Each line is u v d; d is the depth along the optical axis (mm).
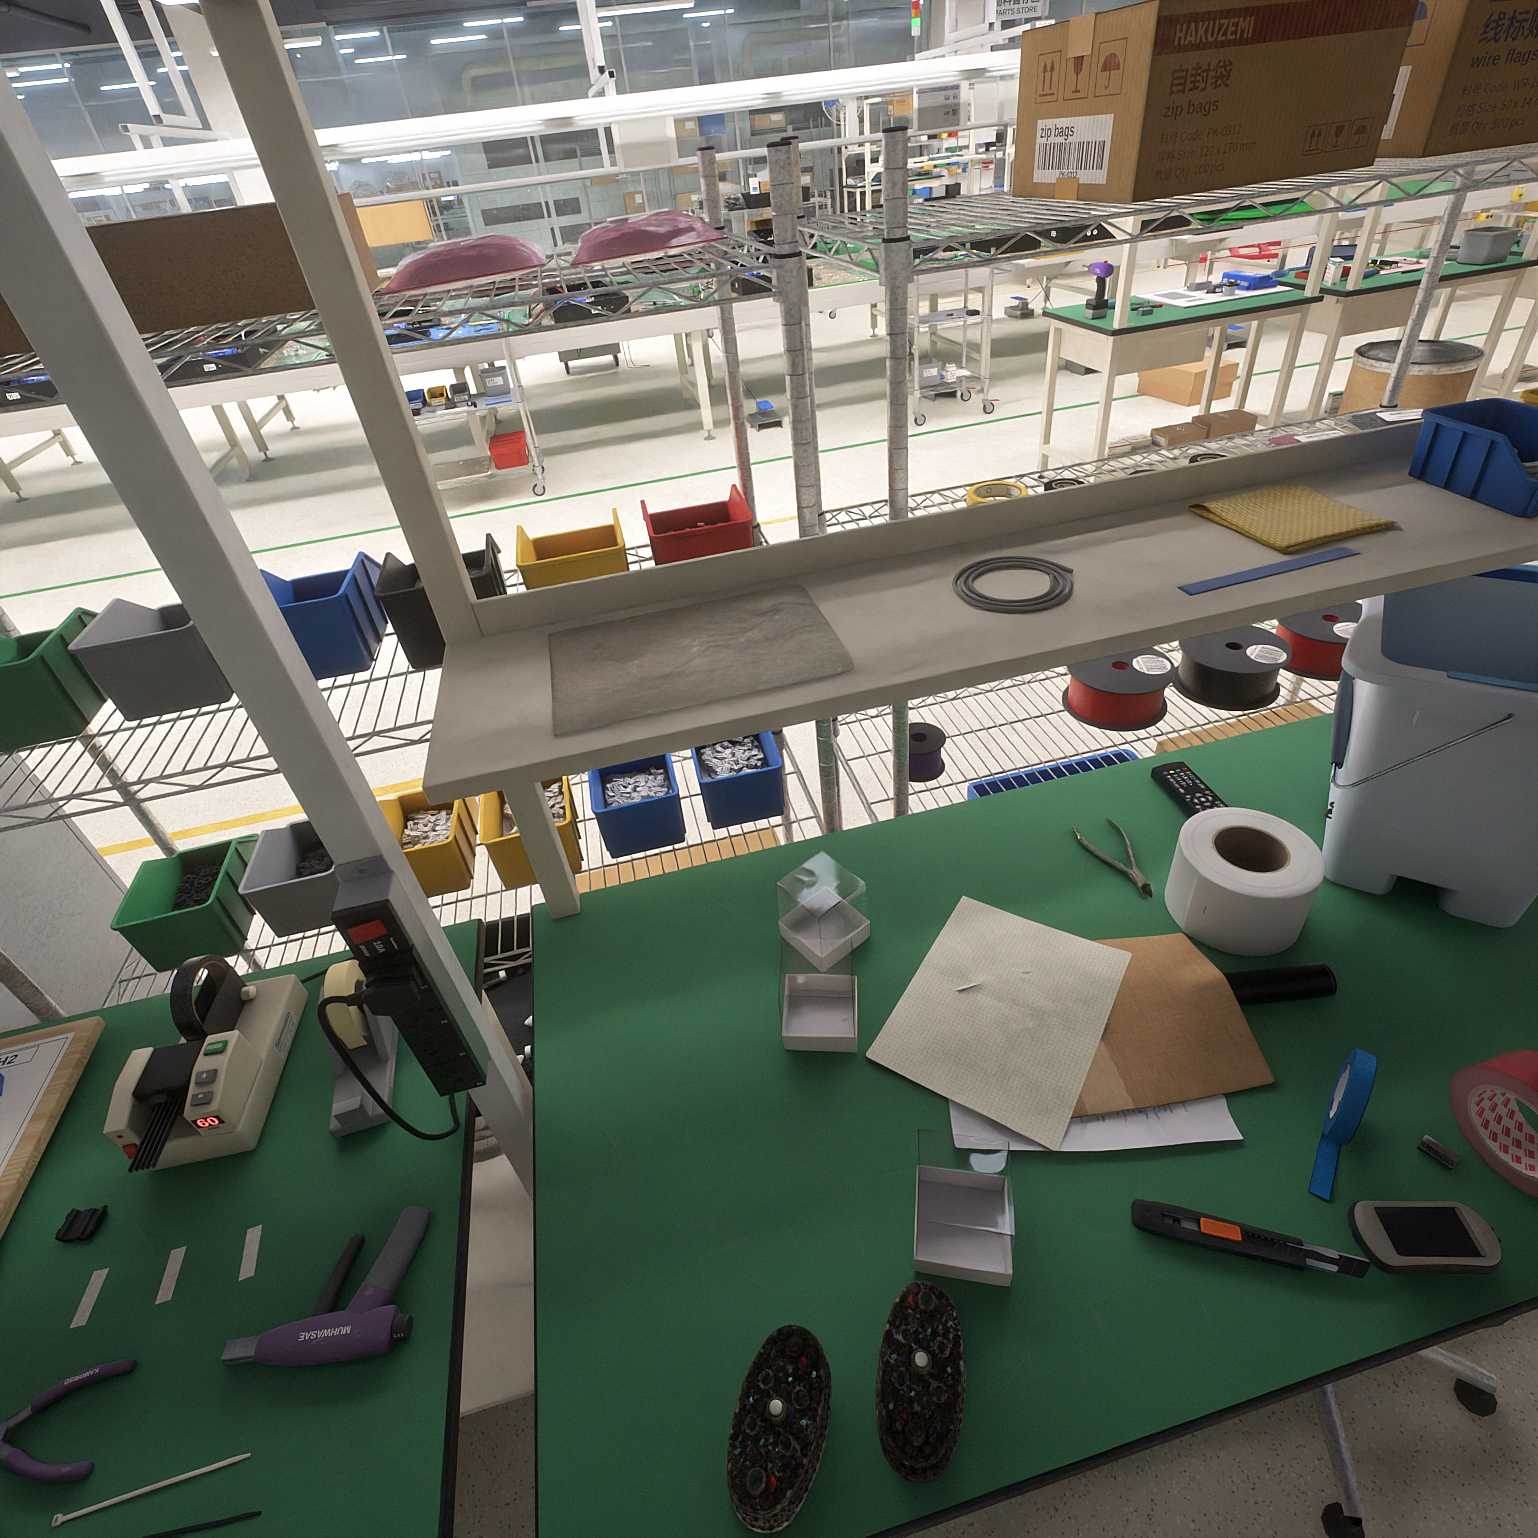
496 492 5008
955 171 13286
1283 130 952
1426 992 931
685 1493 649
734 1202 823
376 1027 965
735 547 1183
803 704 726
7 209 417
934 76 4965
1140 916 1056
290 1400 725
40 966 1334
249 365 4634
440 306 830
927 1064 920
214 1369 751
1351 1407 1219
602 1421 691
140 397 475
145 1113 885
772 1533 626
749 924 1110
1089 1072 891
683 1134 884
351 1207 857
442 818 1544
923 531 941
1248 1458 1186
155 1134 854
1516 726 825
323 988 979
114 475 493
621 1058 965
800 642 811
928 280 5176
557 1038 996
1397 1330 687
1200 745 1314
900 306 896
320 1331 747
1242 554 867
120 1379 752
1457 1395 1216
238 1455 698
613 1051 974
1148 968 971
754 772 1420
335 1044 717
